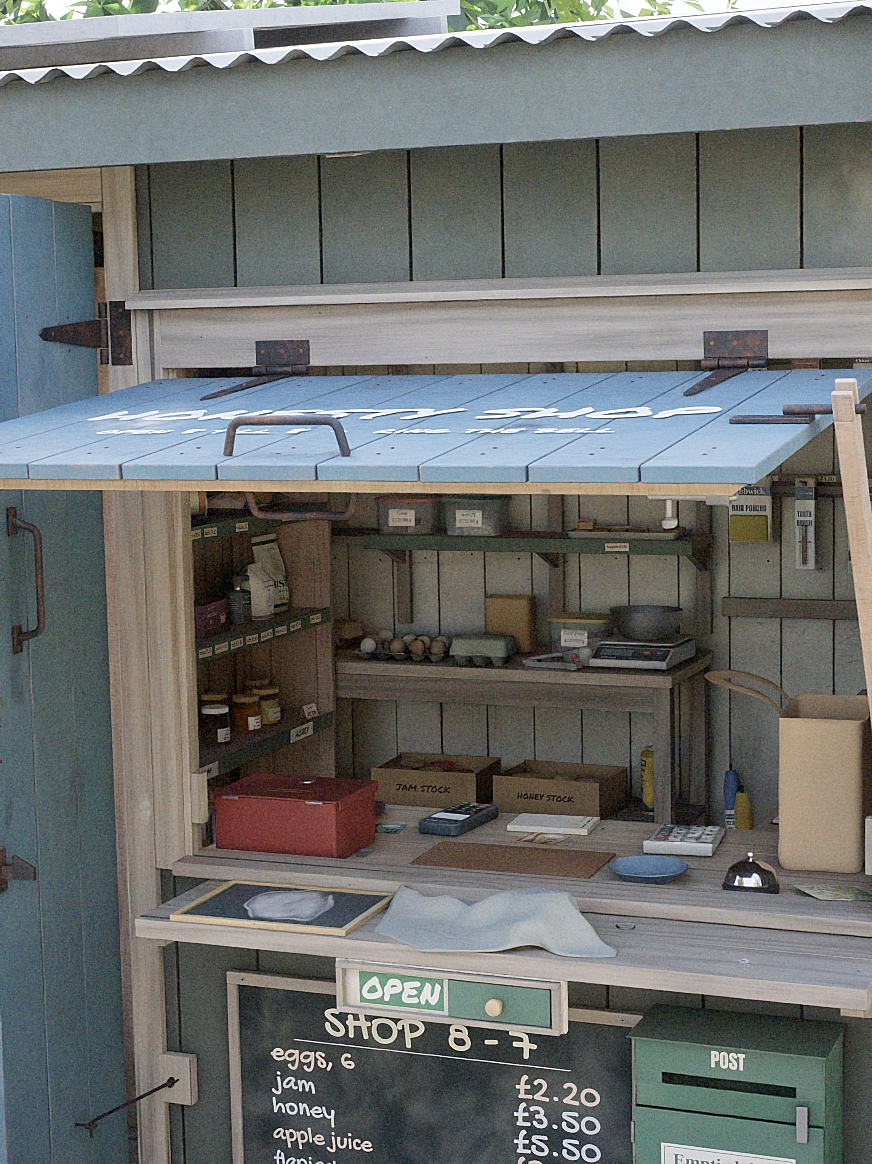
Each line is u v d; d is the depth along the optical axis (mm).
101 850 3272
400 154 3051
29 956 3029
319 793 3377
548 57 2702
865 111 2558
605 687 5291
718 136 2872
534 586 5755
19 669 2989
